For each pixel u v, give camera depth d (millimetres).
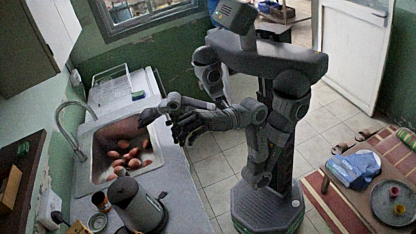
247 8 683
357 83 2251
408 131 1808
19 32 688
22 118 879
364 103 2242
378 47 1813
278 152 830
